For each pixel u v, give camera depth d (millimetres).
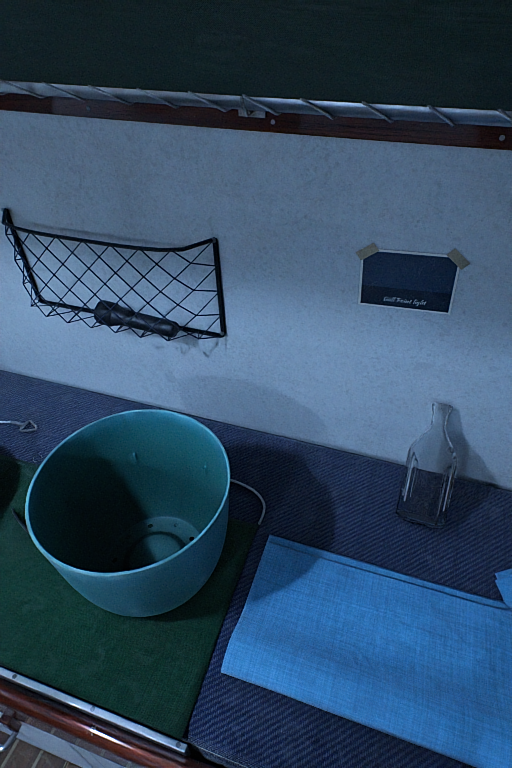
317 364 986
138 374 1185
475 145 648
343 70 465
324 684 732
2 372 1318
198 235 884
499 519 963
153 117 761
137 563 894
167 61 506
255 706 743
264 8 340
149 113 759
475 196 698
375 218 762
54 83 713
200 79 572
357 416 1042
